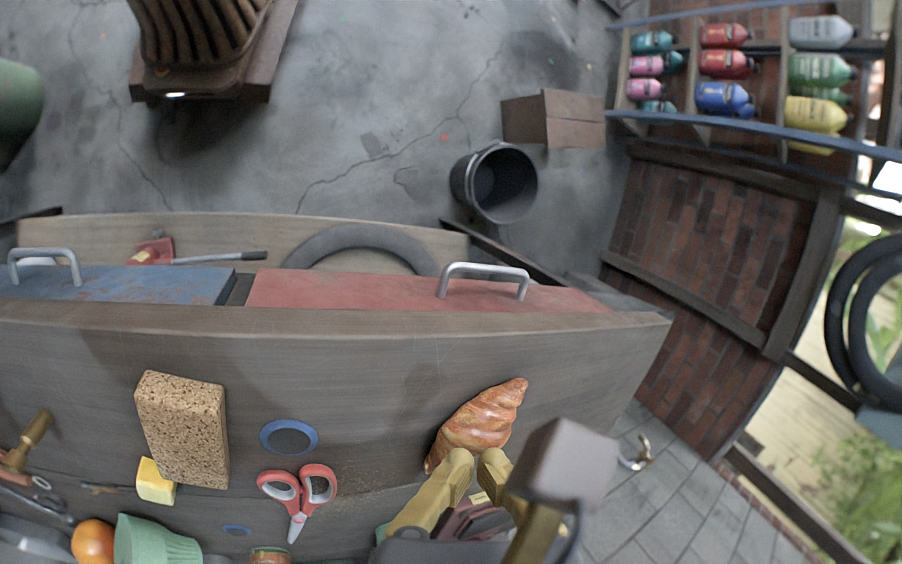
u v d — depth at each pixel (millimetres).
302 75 692
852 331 270
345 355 190
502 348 240
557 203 1236
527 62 887
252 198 815
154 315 145
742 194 734
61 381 107
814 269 439
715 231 886
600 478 59
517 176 962
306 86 715
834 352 329
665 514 608
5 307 77
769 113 517
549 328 259
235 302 243
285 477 212
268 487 216
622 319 334
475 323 239
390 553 91
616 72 1011
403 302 291
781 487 463
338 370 193
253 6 393
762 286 686
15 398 85
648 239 1238
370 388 209
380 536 317
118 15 309
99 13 267
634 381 413
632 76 894
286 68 662
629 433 1008
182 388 142
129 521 156
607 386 367
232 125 684
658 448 917
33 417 98
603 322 306
